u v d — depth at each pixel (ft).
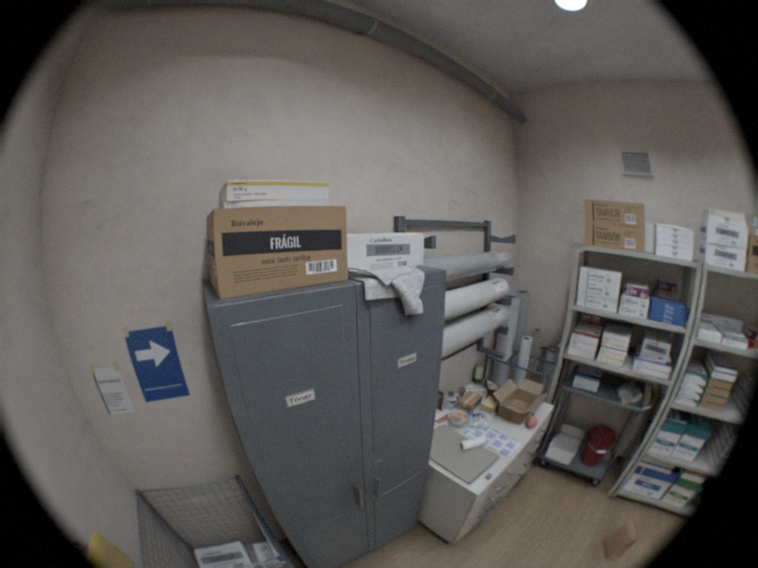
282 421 2.259
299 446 2.394
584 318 5.528
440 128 4.821
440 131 4.829
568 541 2.594
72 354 1.734
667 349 2.969
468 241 5.715
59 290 1.611
